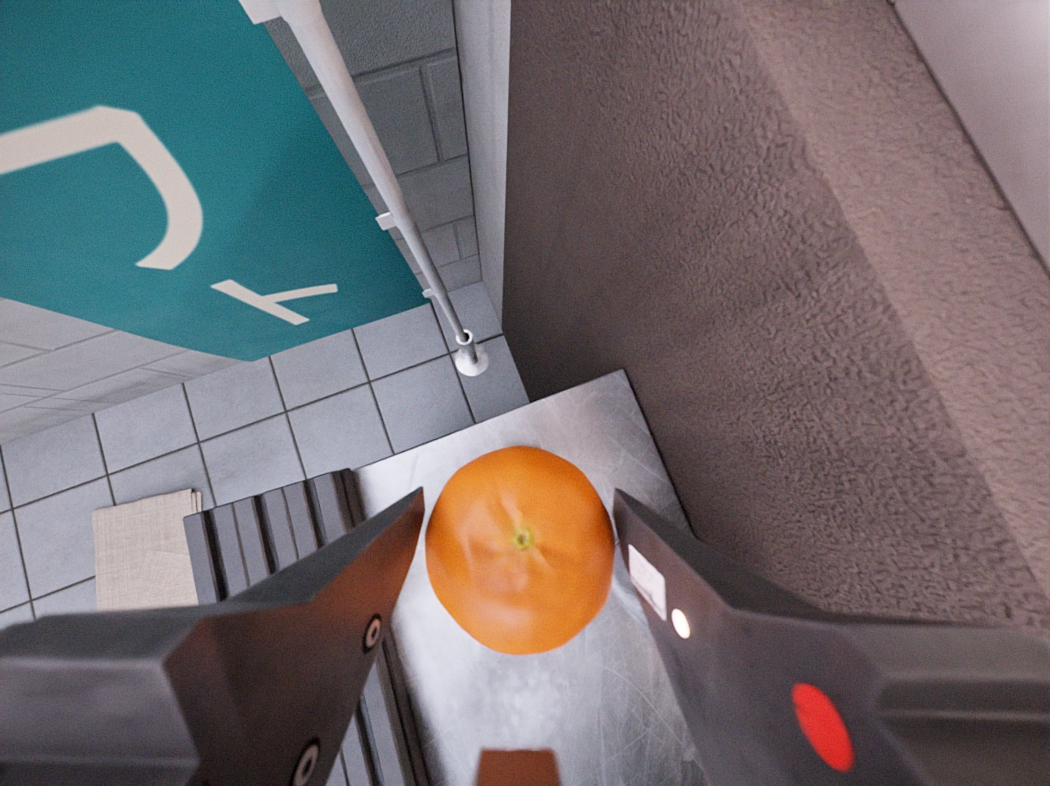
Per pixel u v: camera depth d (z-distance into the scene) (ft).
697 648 0.243
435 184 2.537
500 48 1.241
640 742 1.015
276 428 4.002
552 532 0.327
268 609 0.184
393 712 0.902
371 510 1.069
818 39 0.453
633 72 0.669
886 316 0.418
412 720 0.989
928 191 0.430
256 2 0.684
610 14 0.673
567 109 0.951
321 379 4.097
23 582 3.684
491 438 1.113
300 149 0.992
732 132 0.521
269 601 0.214
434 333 4.227
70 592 3.690
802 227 0.473
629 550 0.343
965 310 0.410
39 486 3.815
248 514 0.928
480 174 2.294
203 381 4.037
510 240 2.144
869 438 0.488
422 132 2.101
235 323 1.681
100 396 3.653
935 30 0.434
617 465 1.118
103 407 3.901
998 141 0.418
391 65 1.698
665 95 0.616
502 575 0.316
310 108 0.900
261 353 2.096
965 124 0.438
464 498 0.349
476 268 3.981
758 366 0.632
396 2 1.478
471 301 4.300
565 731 1.010
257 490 3.904
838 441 0.534
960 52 0.422
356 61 1.629
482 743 0.997
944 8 0.422
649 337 0.964
